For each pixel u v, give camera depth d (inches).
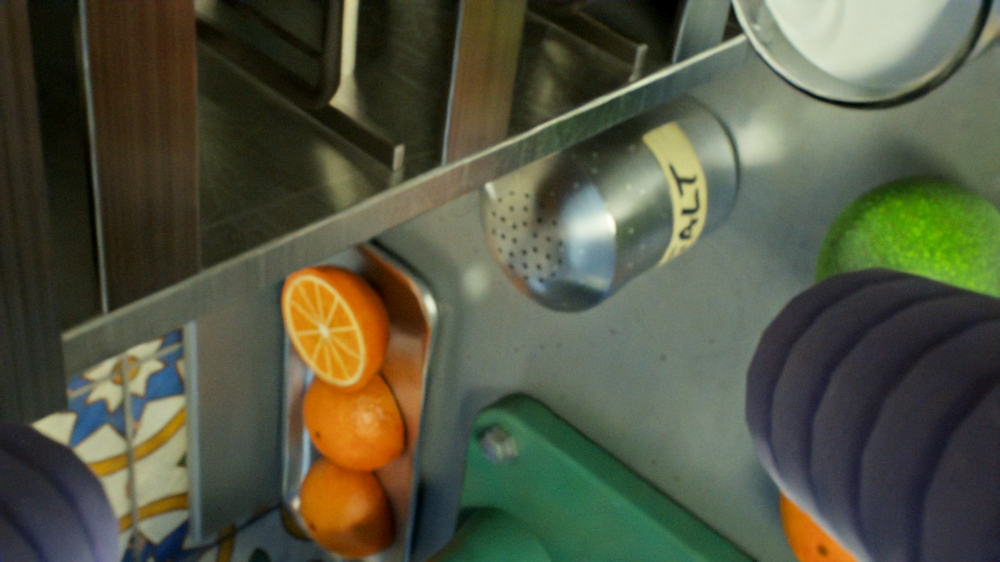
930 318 2.15
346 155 13.87
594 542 24.88
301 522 33.68
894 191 15.76
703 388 22.49
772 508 22.41
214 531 33.92
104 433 30.40
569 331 24.42
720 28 16.91
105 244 10.87
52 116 13.77
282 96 14.63
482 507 27.14
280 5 16.51
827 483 2.19
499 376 26.48
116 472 31.42
